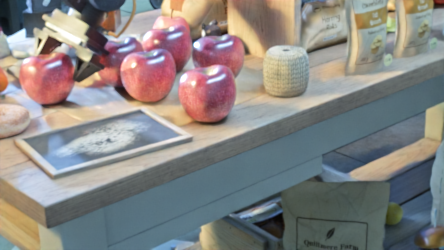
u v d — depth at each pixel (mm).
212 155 1195
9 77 1498
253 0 1533
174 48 1445
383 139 3244
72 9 1345
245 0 1550
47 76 1309
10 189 1090
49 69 1311
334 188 1734
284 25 1488
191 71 1244
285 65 1329
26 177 1102
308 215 1735
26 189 1069
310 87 1398
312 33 1557
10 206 1312
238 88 1403
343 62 1518
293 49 1358
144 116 1284
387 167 2550
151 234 1224
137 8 5359
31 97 1335
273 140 1275
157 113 1306
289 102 1334
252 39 1565
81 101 1368
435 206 2103
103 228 1147
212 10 1646
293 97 1355
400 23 1508
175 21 1588
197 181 1258
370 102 1415
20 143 1190
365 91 1397
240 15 1573
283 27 1492
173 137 1202
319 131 1422
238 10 1573
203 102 1219
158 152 1165
